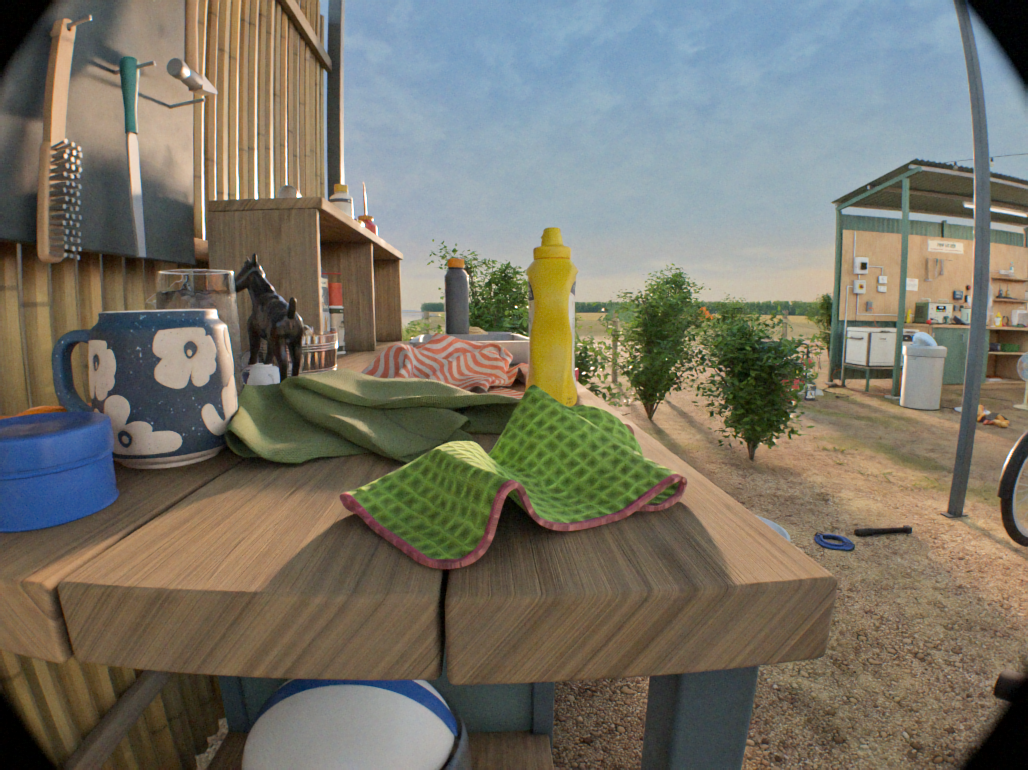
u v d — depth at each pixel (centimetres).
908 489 260.8
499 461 31.7
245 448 36.0
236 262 88.1
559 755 104.6
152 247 73.0
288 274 88.9
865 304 643.5
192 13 72.6
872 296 642.6
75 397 34.0
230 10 108.3
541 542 22.9
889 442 360.0
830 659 131.2
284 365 55.1
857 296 640.6
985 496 243.0
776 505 246.5
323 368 70.1
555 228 54.0
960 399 538.6
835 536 205.7
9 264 54.1
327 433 40.7
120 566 19.7
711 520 25.2
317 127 174.8
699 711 21.0
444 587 21.3
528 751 84.0
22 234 48.2
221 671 18.6
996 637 128.9
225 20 104.5
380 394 48.8
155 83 70.5
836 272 638.4
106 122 60.6
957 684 113.3
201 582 18.9
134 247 68.7
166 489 29.1
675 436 387.8
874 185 564.1
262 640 18.5
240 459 36.0
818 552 195.3
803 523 223.8
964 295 649.0
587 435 30.8
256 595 18.4
